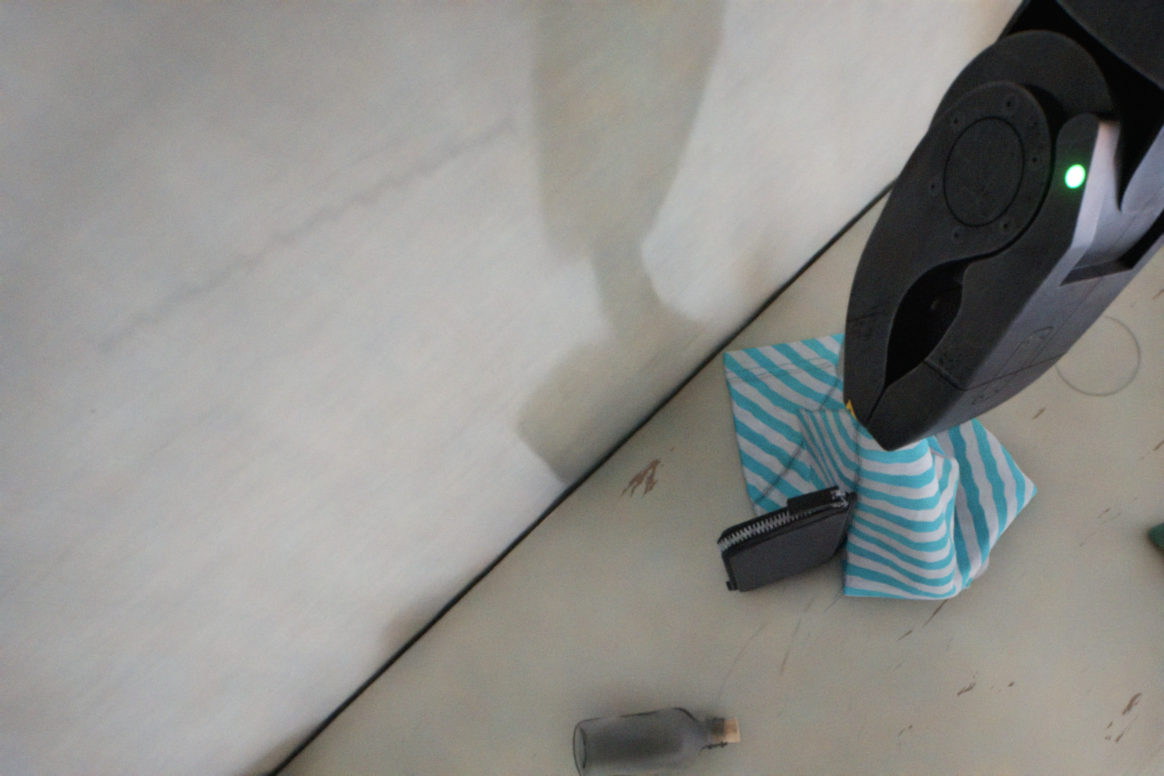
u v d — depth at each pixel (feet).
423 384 0.986
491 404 1.129
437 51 0.682
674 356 1.456
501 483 1.317
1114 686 1.456
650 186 1.038
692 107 0.986
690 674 1.467
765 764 1.441
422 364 0.958
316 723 1.451
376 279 0.812
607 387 1.350
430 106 0.715
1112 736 1.443
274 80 0.601
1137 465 1.518
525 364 1.120
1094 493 1.511
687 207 1.137
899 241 0.739
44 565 0.763
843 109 1.265
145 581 0.877
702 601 1.487
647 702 1.460
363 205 0.738
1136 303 1.568
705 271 1.312
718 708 1.457
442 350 0.967
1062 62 0.602
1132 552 1.493
